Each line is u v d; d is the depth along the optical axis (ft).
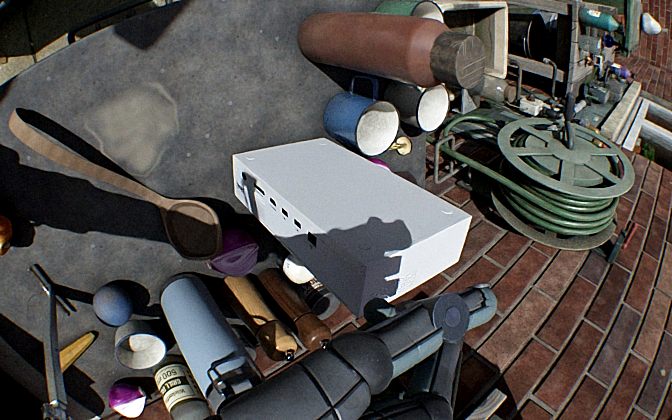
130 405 1.501
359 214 1.131
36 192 0.974
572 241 2.183
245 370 1.149
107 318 1.199
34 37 2.293
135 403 1.519
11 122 0.724
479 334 2.014
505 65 5.174
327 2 1.437
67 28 2.542
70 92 0.937
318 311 2.047
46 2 2.192
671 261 2.007
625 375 1.444
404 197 1.260
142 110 1.163
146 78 1.120
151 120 1.205
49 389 0.701
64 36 2.562
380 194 1.266
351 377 0.325
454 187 3.305
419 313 0.422
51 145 0.838
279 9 1.321
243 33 1.282
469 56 0.935
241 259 1.602
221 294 1.808
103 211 1.214
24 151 0.883
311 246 1.113
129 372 1.591
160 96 1.190
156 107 1.199
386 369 0.350
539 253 2.466
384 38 1.054
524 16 4.902
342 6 1.493
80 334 1.308
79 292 1.247
